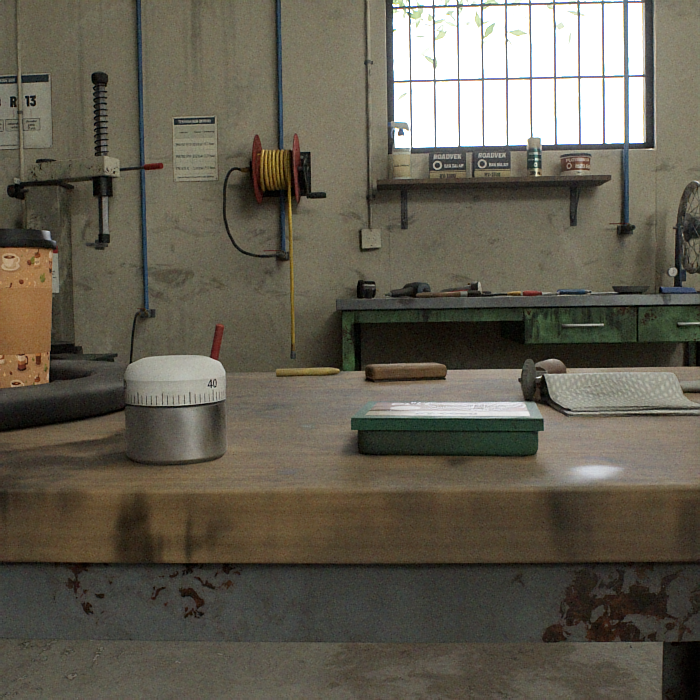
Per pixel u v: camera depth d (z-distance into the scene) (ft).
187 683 6.117
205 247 12.656
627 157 12.122
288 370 3.422
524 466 1.551
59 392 2.173
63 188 11.852
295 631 1.488
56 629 1.511
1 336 2.378
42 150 12.691
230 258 12.647
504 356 12.527
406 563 1.469
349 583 1.477
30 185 11.672
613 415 2.155
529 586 1.460
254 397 2.716
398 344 12.598
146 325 12.779
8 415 2.049
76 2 12.520
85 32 12.542
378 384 3.053
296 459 1.659
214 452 1.656
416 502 1.395
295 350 12.684
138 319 12.779
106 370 2.705
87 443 1.883
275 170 11.714
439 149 12.479
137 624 1.502
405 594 1.473
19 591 1.510
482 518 1.391
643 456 1.621
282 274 12.621
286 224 12.570
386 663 6.410
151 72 12.529
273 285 12.639
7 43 12.614
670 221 12.273
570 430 1.949
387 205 12.474
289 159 11.697
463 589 1.467
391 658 6.498
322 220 12.539
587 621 1.459
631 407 2.211
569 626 1.461
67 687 6.062
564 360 12.484
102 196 11.458
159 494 1.417
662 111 12.178
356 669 6.314
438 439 1.661
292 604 1.485
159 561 1.426
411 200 12.451
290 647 6.738
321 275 12.592
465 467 1.553
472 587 1.466
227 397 2.728
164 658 6.555
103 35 12.531
